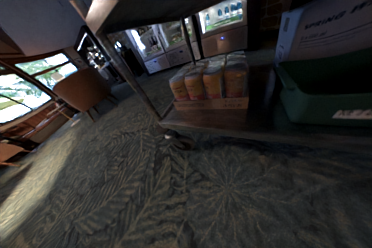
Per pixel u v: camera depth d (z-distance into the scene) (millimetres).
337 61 195
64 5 1726
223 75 265
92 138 1128
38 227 493
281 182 305
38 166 1257
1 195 998
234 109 302
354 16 169
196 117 338
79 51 3440
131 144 757
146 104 320
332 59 196
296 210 241
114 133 993
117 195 487
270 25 1501
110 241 340
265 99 285
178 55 1880
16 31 1803
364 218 196
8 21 1637
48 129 2731
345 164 258
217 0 343
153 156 596
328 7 170
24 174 1247
